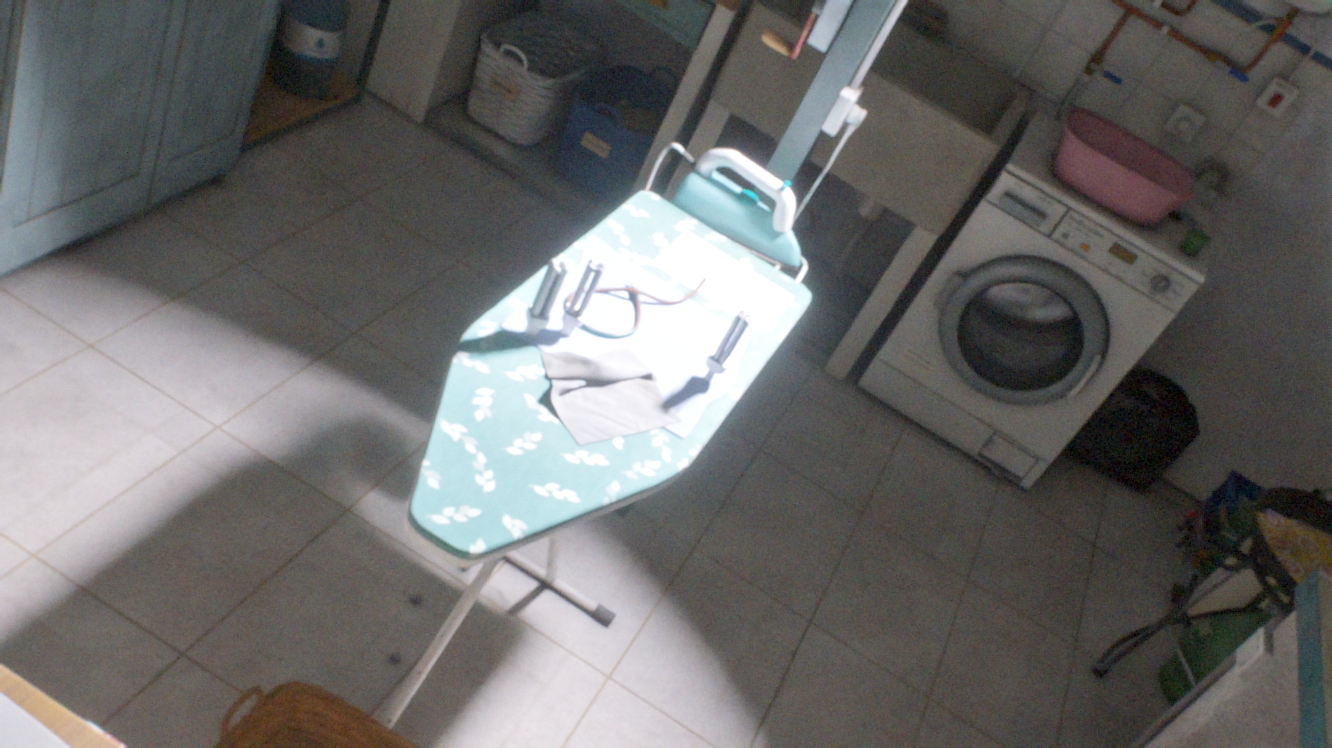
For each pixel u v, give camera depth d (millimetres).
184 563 2484
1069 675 3357
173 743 2208
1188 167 3854
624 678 2719
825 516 3422
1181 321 4087
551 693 2611
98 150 2806
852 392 3942
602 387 1926
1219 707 2497
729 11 3525
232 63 3078
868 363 4112
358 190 3643
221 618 2428
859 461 3680
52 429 2591
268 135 3614
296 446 2825
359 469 2850
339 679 2433
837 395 3893
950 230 4217
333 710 2181
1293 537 2815
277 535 2624
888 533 3483
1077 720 3233
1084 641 3489
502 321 1949
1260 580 2758
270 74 3802
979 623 3357
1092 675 3393
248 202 3395
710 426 1970
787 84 3546
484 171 4002
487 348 1885
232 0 2930
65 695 2192
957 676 3167
